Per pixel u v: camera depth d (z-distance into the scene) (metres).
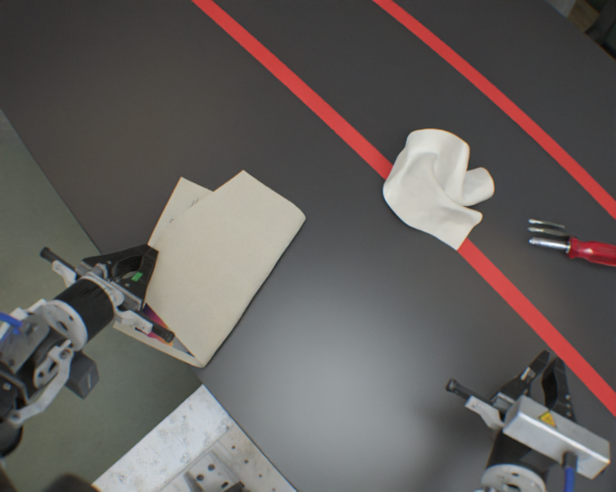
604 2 1.481
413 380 0.660
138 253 0.634
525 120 0.779
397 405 0.651
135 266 0.641
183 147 0.754
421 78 0.797
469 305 0.691
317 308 0.687
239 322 0.679
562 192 0.743
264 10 0.833
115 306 0.564
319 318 0.683
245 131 0.763
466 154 0.695
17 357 0.445
